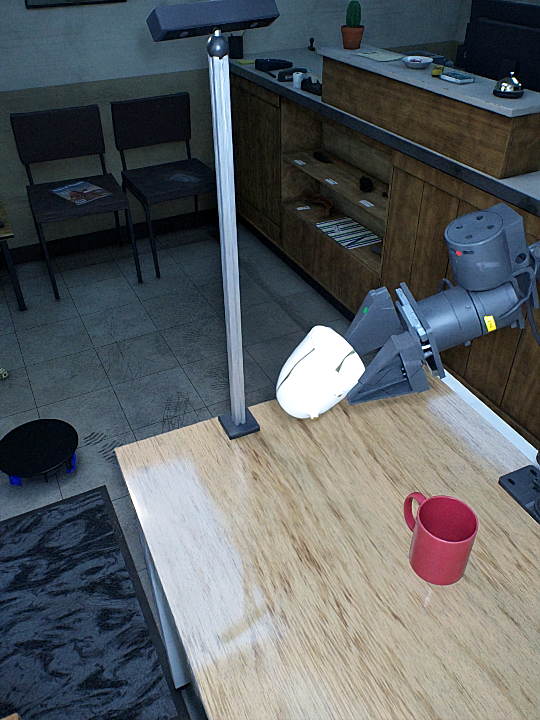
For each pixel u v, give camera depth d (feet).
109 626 5.485
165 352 8.916
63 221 11.164
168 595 2.753
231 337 3.214
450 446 3.491
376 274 8.307
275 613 2.677
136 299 10.143
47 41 9.527
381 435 3.571
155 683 5.076
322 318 9.603
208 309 9.861
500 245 1.939
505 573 2.823
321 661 2.504
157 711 4.898
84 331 9.388
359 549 2.938
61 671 5.165
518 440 3.537
